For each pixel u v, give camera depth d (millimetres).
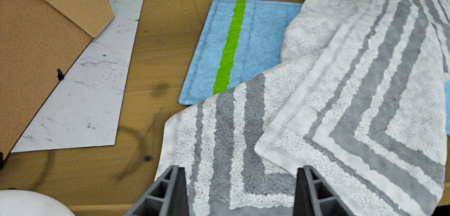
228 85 353
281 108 301
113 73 387
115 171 314
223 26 410
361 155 276
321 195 110
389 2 353
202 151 305
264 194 276
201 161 300
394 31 326
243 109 307
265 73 316
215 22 417
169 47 404
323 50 327
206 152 304
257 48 380
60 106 369
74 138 340
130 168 313
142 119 345
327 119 288
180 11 447
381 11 348
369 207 262
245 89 312
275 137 282
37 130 353
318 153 274
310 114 290
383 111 296
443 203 284
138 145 327
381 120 292
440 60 307
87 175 315
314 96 300
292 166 270
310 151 274
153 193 112
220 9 433
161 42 412
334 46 323
